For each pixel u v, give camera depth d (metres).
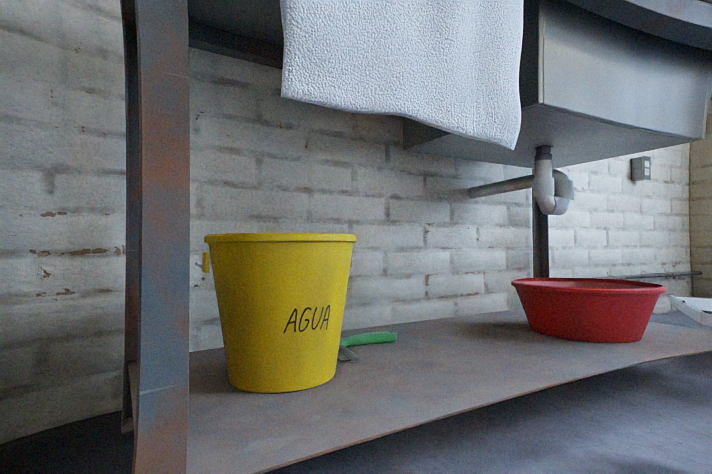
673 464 0.700
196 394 0.634
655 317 2.003
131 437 0.761
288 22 0.365
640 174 1.980
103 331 0.872
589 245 1.832
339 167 1.176
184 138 0.382
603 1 0.782
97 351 0.862
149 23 0.371
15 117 0.817
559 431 0.771
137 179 0.852
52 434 0.806
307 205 1.121
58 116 0.845
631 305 0.933
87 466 0.683
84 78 0.865
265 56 0.966
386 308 1.247
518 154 1.194
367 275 1.219
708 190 2.226
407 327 1.132
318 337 0.648
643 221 2.066
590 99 0.855
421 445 0.712
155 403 0.365
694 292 2.267
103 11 0.894
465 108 0.476
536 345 0.931
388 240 1.258
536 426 0.789
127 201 0.811
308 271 0.622
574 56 0.828
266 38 0.955
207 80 0.994
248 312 0.621
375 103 0.408
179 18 0.384
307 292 0.626
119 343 0.881
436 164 1.368
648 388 1.021
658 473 0.668
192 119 0.972
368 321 1.210
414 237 1.312
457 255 1.409
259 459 0.439
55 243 0.831
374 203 1.233
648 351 0.894
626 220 1.990
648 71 0.968
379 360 0.807
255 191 1.043
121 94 0.900
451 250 1.402
